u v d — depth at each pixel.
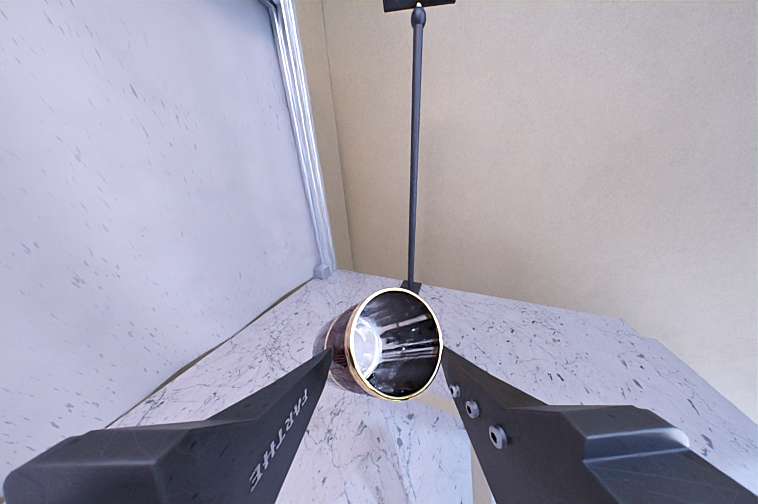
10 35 0.154
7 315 0.168
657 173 0.501
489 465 0.065
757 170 0.437
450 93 0.579
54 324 0.192
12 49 0.156
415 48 0.298
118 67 0.207
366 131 0.712
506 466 0.057
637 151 0.496
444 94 0.585
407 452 0.216
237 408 0.057
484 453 0.068
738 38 0.369
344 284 0.562
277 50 0.374
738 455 0.204
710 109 0.422
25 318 0.176
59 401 0.199
